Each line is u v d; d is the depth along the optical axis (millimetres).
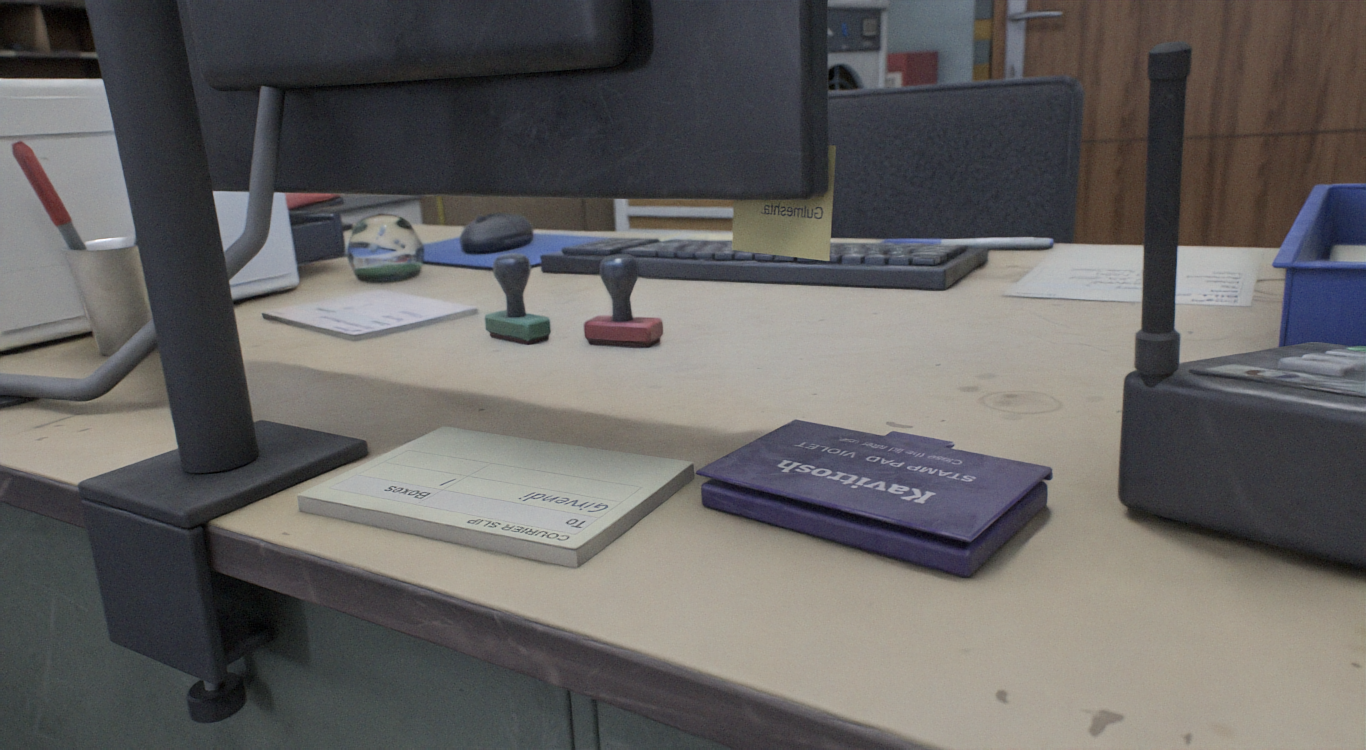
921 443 416
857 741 268
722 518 394
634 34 459
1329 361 382
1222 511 349
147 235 430
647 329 652
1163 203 336
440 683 412
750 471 397
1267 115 2441
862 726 268
